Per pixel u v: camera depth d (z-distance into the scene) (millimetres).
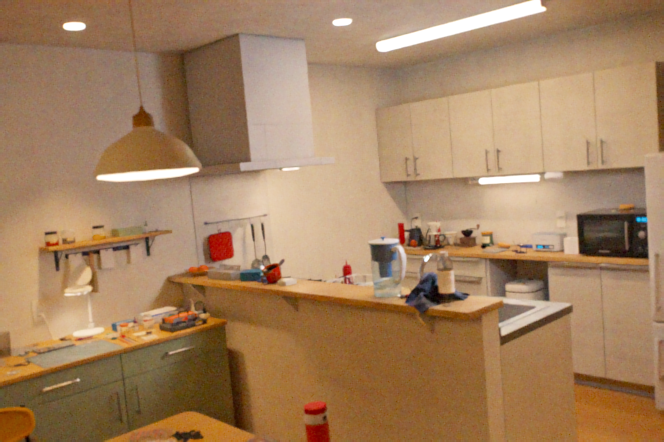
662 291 3623
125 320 3695
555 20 4074
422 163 5138
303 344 3344
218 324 3640
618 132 4013
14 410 2482
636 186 4278
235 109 3751
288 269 4780
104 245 3800
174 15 3147
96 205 3766
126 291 3896
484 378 2556
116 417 3233
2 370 3023
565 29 4411
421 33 4014
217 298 3879
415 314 2653
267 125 3782
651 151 3886
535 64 4692
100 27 3256
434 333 2710
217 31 3569
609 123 4046
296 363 3406
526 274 4935
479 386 2578
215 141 3936
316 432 1750
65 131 3640
